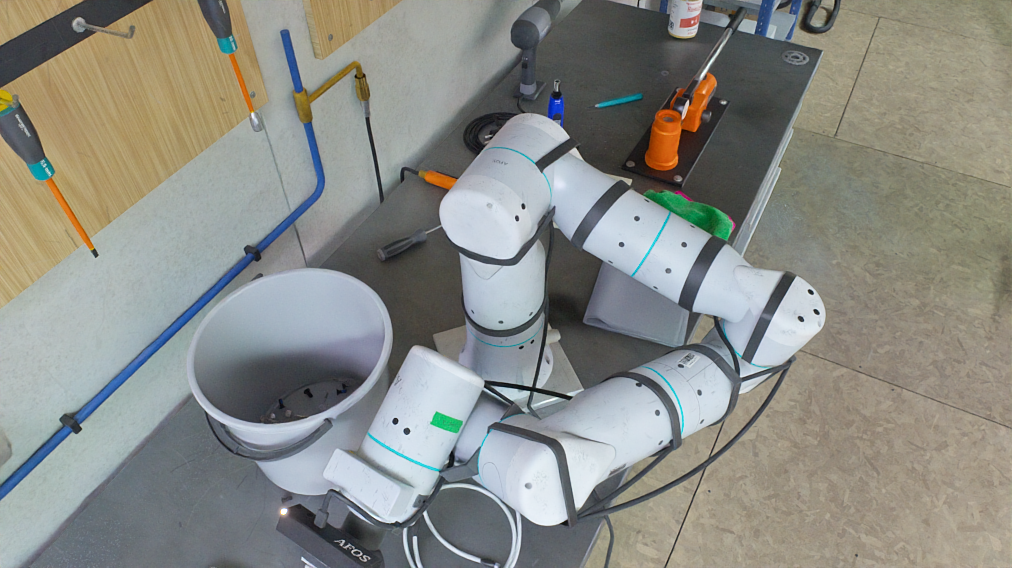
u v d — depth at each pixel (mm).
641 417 850
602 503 809
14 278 901
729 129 1718
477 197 905
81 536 1069
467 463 826
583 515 795
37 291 956
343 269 1433
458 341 1285
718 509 2001
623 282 1378
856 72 3482
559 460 765
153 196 1075
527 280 1031
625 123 1742
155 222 1096
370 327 1114
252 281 1080
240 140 1195
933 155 3037
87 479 1146
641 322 1315
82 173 937
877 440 2132
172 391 1254
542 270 1055
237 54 1102
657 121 1539
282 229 1335
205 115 1088
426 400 823
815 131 3166
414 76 1594
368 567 753
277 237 1331
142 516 1090
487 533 1062
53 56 844
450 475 845
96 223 982
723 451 883
